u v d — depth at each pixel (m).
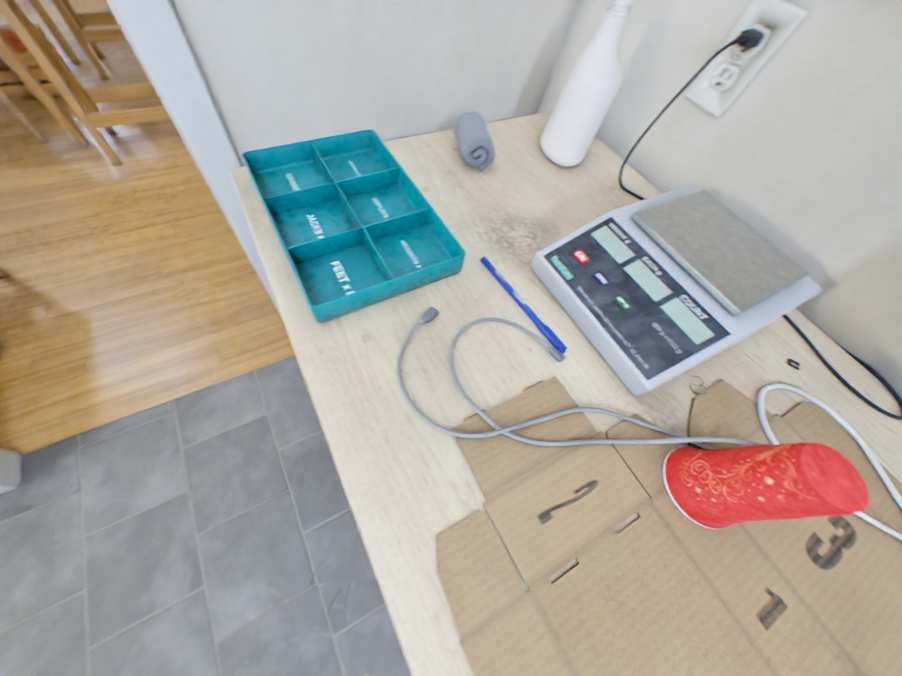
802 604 0.283
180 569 0.953
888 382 0.417
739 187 0.478
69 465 1.045
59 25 2.313
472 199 0.499
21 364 1.177
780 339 0.432
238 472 1.089
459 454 0.315
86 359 1.212
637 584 0.276
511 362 0.370
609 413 0.347
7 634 0.850
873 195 0.376
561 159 0.551
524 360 0.373
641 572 0.281
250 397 1.213
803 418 0.373
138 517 1.000
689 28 0.464
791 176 0.428
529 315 0.397
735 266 0.371
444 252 0.434
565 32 0.615
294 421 1.188
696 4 0.449
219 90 0.453
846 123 0.374
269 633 0.907
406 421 0.324
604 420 0.348
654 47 0.507
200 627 0.897
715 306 0.352
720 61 0.445
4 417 1.090
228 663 0.870
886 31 0.333
